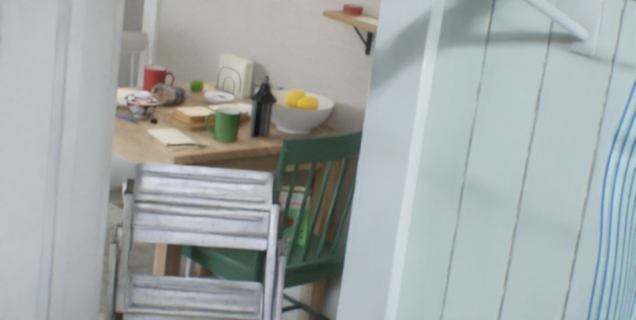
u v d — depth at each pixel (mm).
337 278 4412
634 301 979
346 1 4249
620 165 1006
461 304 1558
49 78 2259
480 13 1492
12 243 2305
